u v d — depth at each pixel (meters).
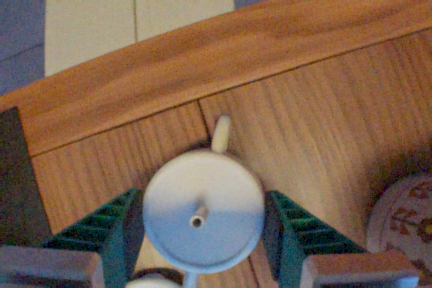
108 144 0.203
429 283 0.117
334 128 0.198
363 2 0.201
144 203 0.148
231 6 0.525
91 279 0.083
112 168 0.202
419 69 0.197
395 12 0.200
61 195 0.203
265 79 0.201
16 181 0.202
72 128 0.205
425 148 0.194
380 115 0.197
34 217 0.201
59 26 0.537
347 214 0.195
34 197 0.201
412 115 0.196
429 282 0.117
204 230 0.146
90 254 0.090
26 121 0.207
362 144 0.196
